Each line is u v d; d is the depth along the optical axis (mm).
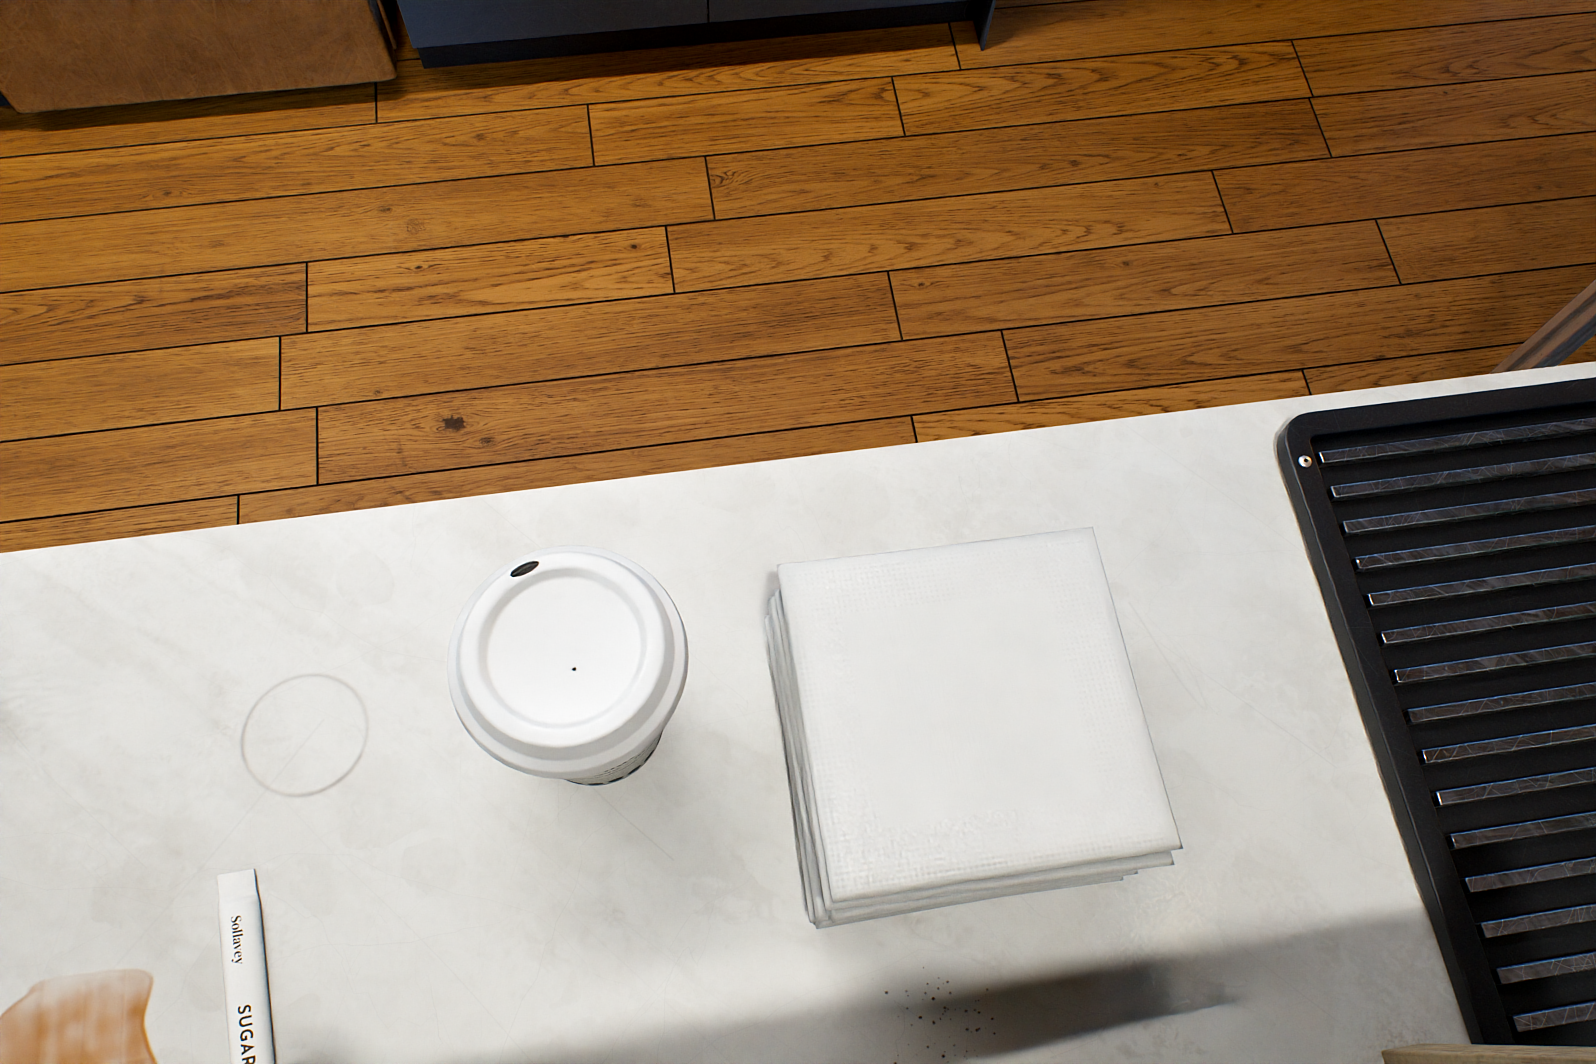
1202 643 539
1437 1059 439
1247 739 523
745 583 541
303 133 1748
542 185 1731
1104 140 1800
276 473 1548
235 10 1581
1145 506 563
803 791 461
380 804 499
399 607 531
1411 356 1683
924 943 487
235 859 489
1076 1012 479
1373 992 487
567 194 1726
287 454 1559
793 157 1766
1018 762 432
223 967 465
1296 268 1728
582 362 1626
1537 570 552
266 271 1660
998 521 557
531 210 1714
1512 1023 474
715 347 1643
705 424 1598
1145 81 1846
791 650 446
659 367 1628
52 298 1631
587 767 414
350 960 476
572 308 1657
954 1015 477
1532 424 581
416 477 1554
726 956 482
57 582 529
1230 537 559
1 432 1554
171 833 491
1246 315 1695
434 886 488
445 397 1598
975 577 463
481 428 1583
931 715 437
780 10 1720
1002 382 1640
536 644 423
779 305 1671
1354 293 1716
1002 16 1883
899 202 1746
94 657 517
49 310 1624
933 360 1648
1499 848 504
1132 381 1648
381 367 1611
